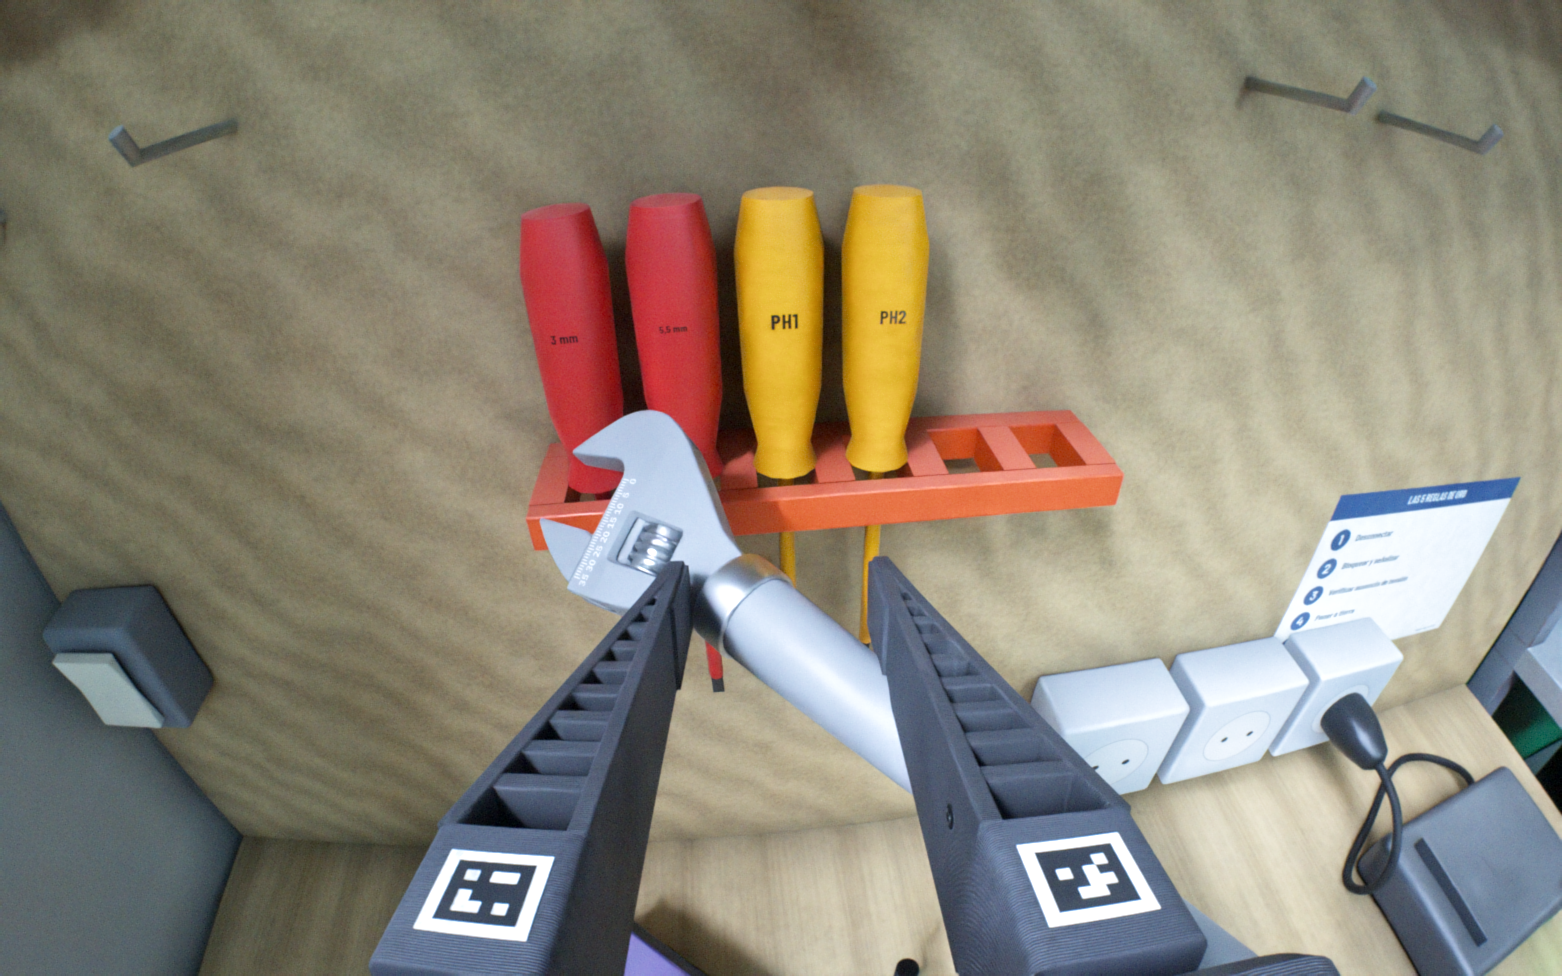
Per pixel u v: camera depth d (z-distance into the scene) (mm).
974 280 267
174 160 194
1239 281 275
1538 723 721
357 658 345
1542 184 247
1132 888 67
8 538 267
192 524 285
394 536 304
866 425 256
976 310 274
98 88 169
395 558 311
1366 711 391
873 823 484
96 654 269
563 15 196
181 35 169
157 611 299
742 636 168
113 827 318
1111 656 408
